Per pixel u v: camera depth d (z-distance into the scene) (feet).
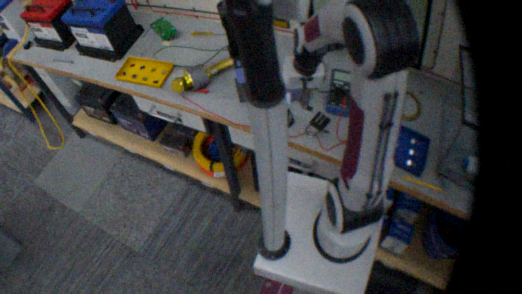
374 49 0.943
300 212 2.489
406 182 2.082
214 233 5.612
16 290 6.755
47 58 5.844
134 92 4.425
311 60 2.080
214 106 3.666
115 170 7.453
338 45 1.452
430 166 1.980
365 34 0.960
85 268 6.385
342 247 1.908
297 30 2.025
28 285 6.707
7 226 7.931
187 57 4.302
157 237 6.095
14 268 7.121
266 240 2.287
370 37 0.939
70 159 8.258
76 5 5.070
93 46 5.175
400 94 1.029
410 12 0.831
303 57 2.110
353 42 1.064
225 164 4.565
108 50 4.990
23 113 9.453
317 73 2.244
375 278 3.643
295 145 2.958
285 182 1.644
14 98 9.083
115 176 7.360
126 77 4.597
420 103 2.302
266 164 1.505
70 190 7.706
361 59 1.041
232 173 4.682
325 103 2.973
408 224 2.994
